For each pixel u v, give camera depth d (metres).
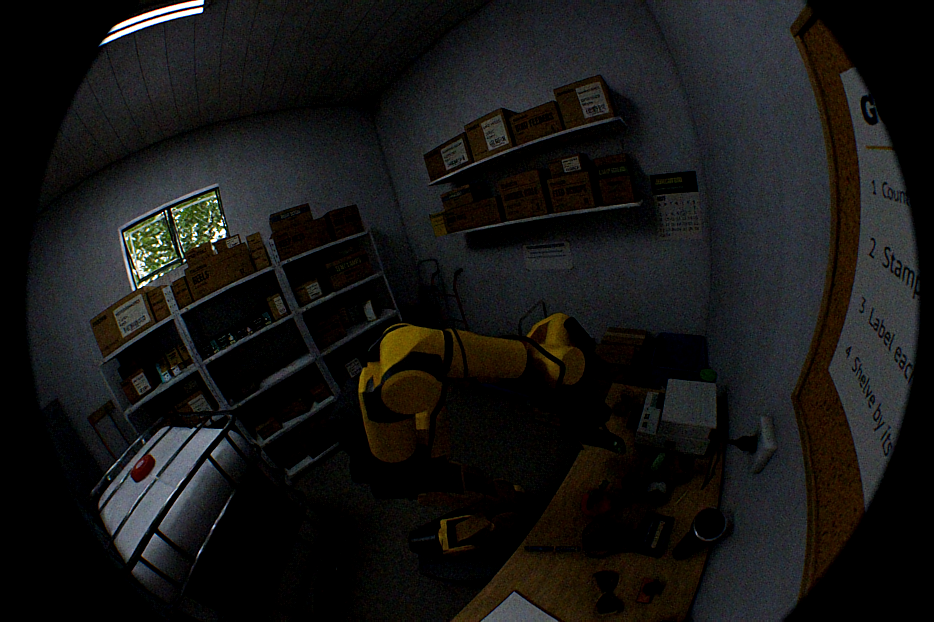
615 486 0.561
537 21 1.127
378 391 0.296
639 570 0.308
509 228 2.127
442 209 2.530
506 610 0.315
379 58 1.668
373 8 1.006
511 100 1.586
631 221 1.464
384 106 2.402
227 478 0.617
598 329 1.955
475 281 2.657
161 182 1.041
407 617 0.656
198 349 1.438
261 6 0.536
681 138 1.021
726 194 0.666
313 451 1.850
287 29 0.849
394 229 2.955
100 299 0.648
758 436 0.259
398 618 0.647
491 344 0.383
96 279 0.604
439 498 0.699
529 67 1.369
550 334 0.636
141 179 0.865
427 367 0.310
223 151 1.454
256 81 1.179
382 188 2.795
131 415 0.798
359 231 2.256
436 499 0.699
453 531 1.026
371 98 2.379
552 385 0.431
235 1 0.380
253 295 1.850
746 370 0.473
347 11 0.943
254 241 1.557
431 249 2.901
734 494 0.299
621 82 1.077
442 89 1.878
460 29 1.461
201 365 1.208
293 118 1.904
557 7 0.988
